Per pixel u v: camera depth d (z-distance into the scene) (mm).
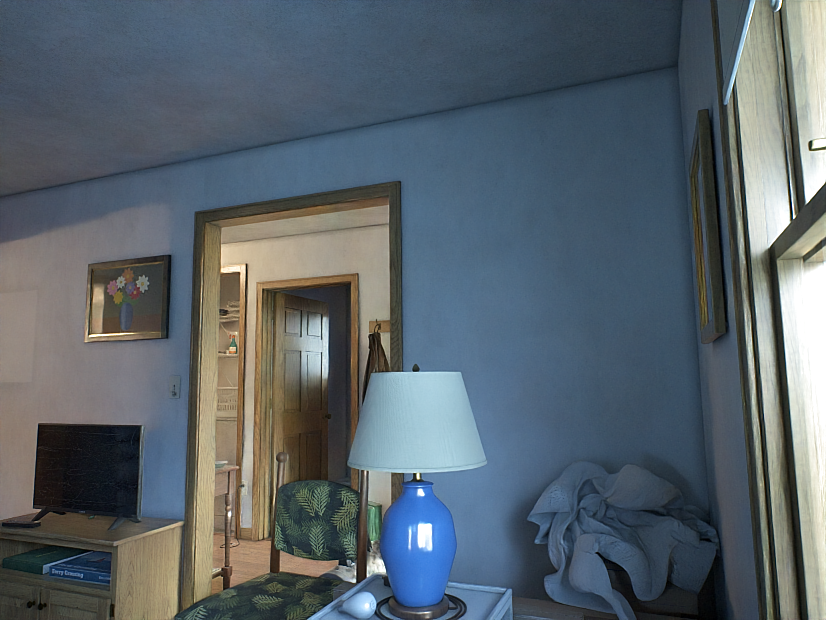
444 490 2467
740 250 971
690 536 1747
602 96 2394
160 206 3247
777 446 907
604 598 1635
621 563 1706
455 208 2584
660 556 1721
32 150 3037
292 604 1933
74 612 2621
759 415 936
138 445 2833
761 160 967
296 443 5131
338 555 2181
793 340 883
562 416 2319
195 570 2903
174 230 3189
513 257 2462
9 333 3607
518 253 2456
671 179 2260
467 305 2516
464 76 2354
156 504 3035
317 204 2845
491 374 2444
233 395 5196
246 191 3032
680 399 2167
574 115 2429
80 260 3440
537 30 2051
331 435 5974
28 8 1897
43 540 2760
